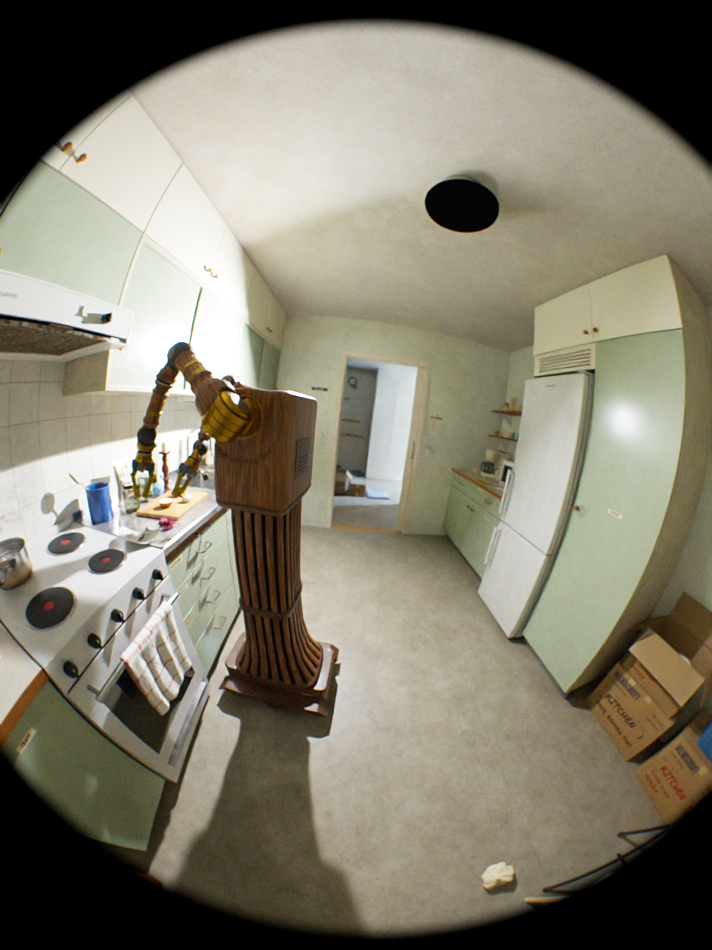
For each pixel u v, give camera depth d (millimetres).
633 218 316
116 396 854
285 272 1560
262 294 1716
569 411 1224
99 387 543
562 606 1175
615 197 278
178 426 1490
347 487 5053
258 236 1049
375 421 5687
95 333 474
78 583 389
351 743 799
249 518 755
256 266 1423
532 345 2362
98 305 341
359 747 781
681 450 576
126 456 1004
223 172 460
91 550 539
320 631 1544
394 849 259
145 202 312
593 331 999
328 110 232
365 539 3001
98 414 753
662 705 365
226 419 527
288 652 901
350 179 635
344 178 628
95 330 368
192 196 502
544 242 796
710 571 522
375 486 5370
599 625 870
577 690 963
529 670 1222
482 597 1967
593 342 1047
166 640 559
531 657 1332
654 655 550
